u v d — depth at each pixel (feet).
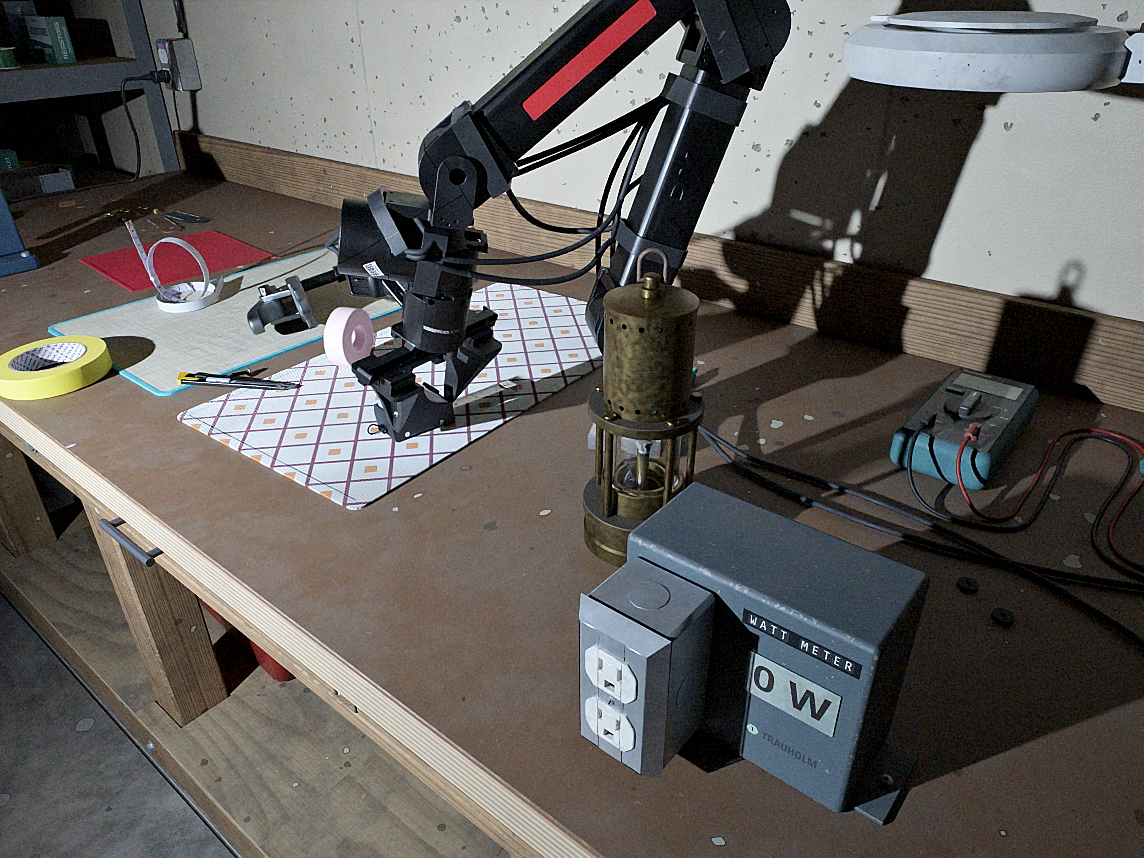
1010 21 1.666
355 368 2.362
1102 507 2.266
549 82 2.023
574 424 2.735
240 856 4.515
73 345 3.170
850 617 1.321
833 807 1.454
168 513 2.305
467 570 2.072
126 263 4.307
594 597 1.420
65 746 5.170
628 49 2.014
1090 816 1.454
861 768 1.469
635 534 1.524
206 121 6.044
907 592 1.373
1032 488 2.357
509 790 1.527
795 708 1.414
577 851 1.448
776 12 1.980
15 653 5.887
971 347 3.040
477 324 2.615
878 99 2.980
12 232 4.208
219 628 5.162
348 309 3.046
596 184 3.957
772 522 1.551
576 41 1.985
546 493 2.375
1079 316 2.769
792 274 3.393
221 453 2.592
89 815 4.741
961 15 1.787
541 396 2.901
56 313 3.691
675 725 1.466
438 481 2.437
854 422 2.728
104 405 2.891
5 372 2.955
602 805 1.484
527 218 2.508
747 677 1.461
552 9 3.727
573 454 2.565
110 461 2.556
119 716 4.922
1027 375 2.951
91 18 6.560
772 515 1.571
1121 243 2.672
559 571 2.065
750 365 3.130
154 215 5.192
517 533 2.207
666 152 2.176
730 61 2.017
